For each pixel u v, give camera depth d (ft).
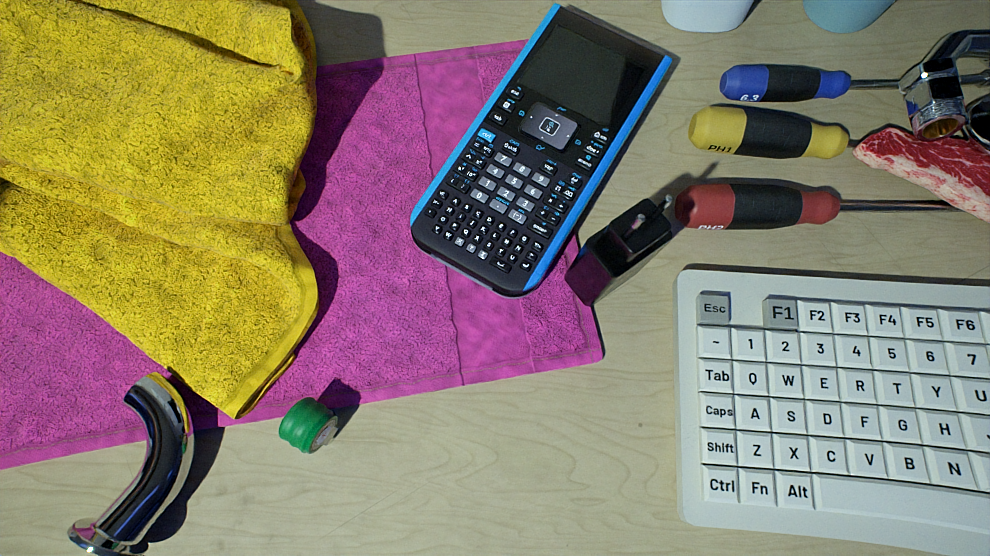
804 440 0.980
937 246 1.152
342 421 1.048
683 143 1.221
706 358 1.042
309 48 1.113
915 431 0.986
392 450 1.033
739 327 1.062
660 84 1.264
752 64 1.279
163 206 1.115
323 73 1.254
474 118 1.222
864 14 1.244
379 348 1.075
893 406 1.020
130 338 1.056
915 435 0.984
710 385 1.007
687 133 1.228
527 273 1.059
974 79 1.230
